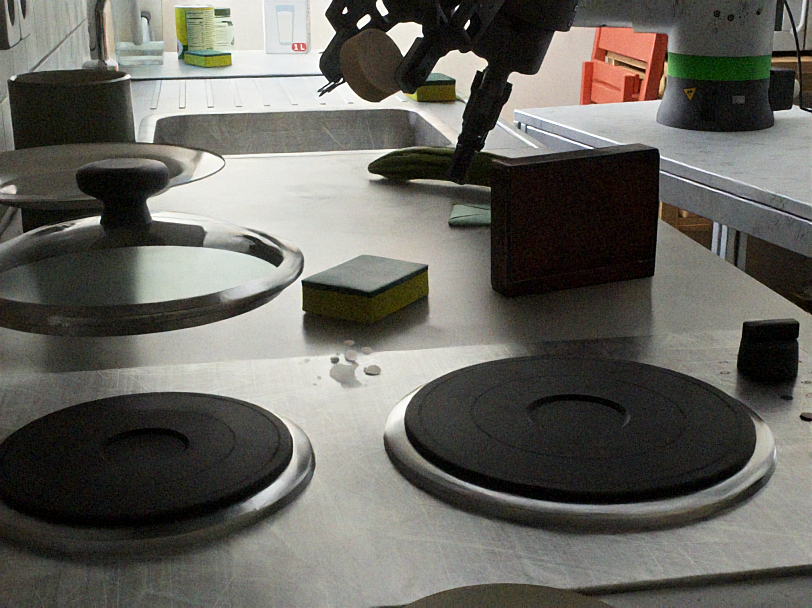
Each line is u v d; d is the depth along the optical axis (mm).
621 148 882
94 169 531
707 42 1543
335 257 969
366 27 930
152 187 533
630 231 890
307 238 1027
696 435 594
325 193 1196
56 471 558
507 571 494
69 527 517
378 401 669
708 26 1537
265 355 752
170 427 606
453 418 616
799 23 2781
